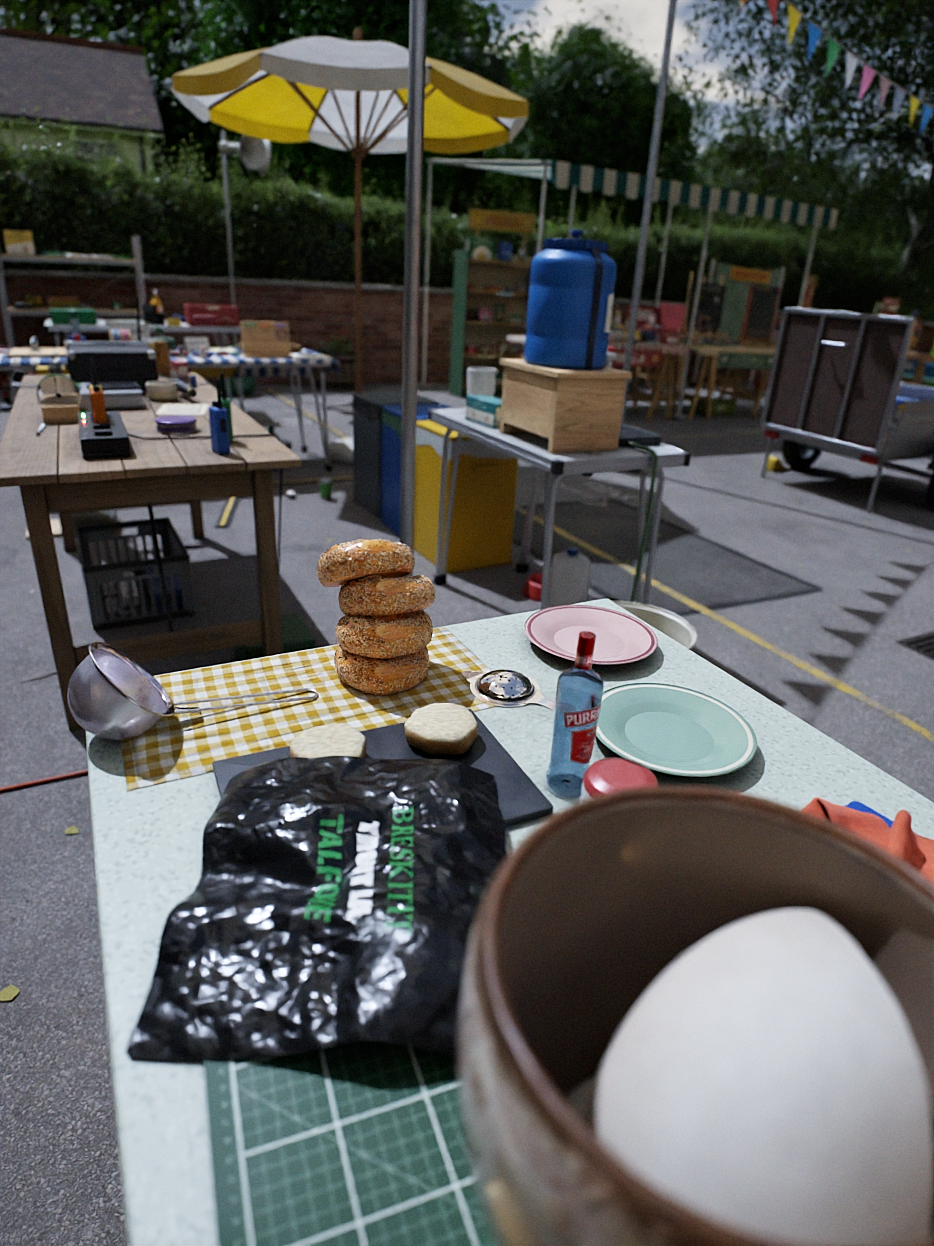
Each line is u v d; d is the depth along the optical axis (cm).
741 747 71.4
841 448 467.2
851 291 1239.0
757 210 681.6
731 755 70.3
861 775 70.8
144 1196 34.7
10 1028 118.9
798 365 483.2
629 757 68.5
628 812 34.7
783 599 316.0
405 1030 40.9
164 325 584.5
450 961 44.9
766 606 307.6
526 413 227.7
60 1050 116.2
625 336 716.5
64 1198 96.8
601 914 37.5
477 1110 24.0
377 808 57.8
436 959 44.6
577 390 214.4
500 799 63.2
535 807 62.5
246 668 83.0
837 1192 24.7
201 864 55.3
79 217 711.2
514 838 60.2
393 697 79.2
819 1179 24.8
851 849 32.1
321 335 829.6
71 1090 110.5
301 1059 41.5
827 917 34.5
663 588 319.1
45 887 147.2
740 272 1004.8
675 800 34.7
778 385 499.8
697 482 505.9
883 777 70.7
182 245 754.2
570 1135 20.0
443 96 456.0
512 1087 21.8
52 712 205.1
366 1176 36.0
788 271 1160.7
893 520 447.3
